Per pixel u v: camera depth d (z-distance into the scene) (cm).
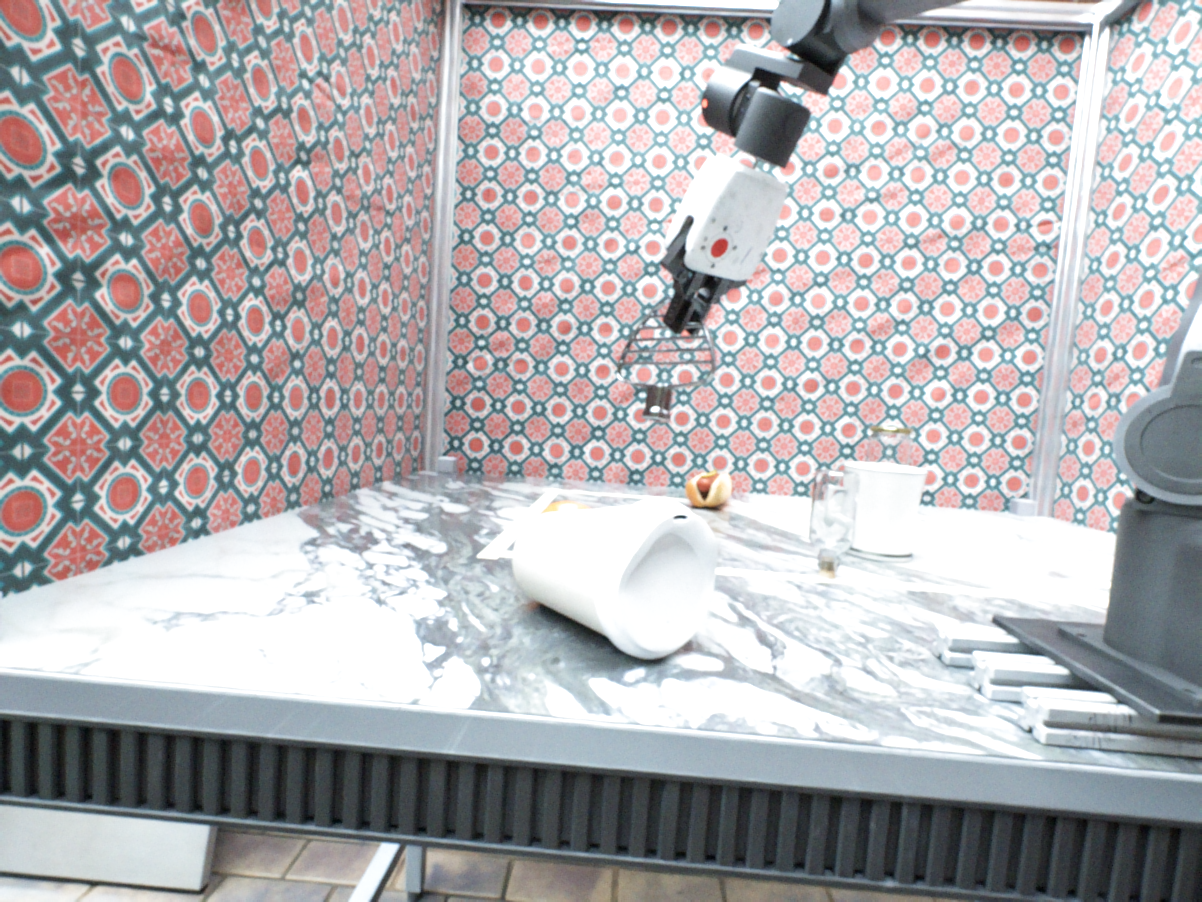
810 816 25.1
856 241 108.0
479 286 111.4
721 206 56.1
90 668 29.7
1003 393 108.8
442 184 108.1
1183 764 27.8
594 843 25.8
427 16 99.0
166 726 25.8
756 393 110.7
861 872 25.5
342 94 74.0
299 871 122.0
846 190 107.4
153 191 46.9
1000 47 104.6
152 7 45.6
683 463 112.2
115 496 45.4
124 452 46.0
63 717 26.0
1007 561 68.7
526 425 112.9
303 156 66.7
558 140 108.9
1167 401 30.6
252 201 58.7
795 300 109.2
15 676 29.0
